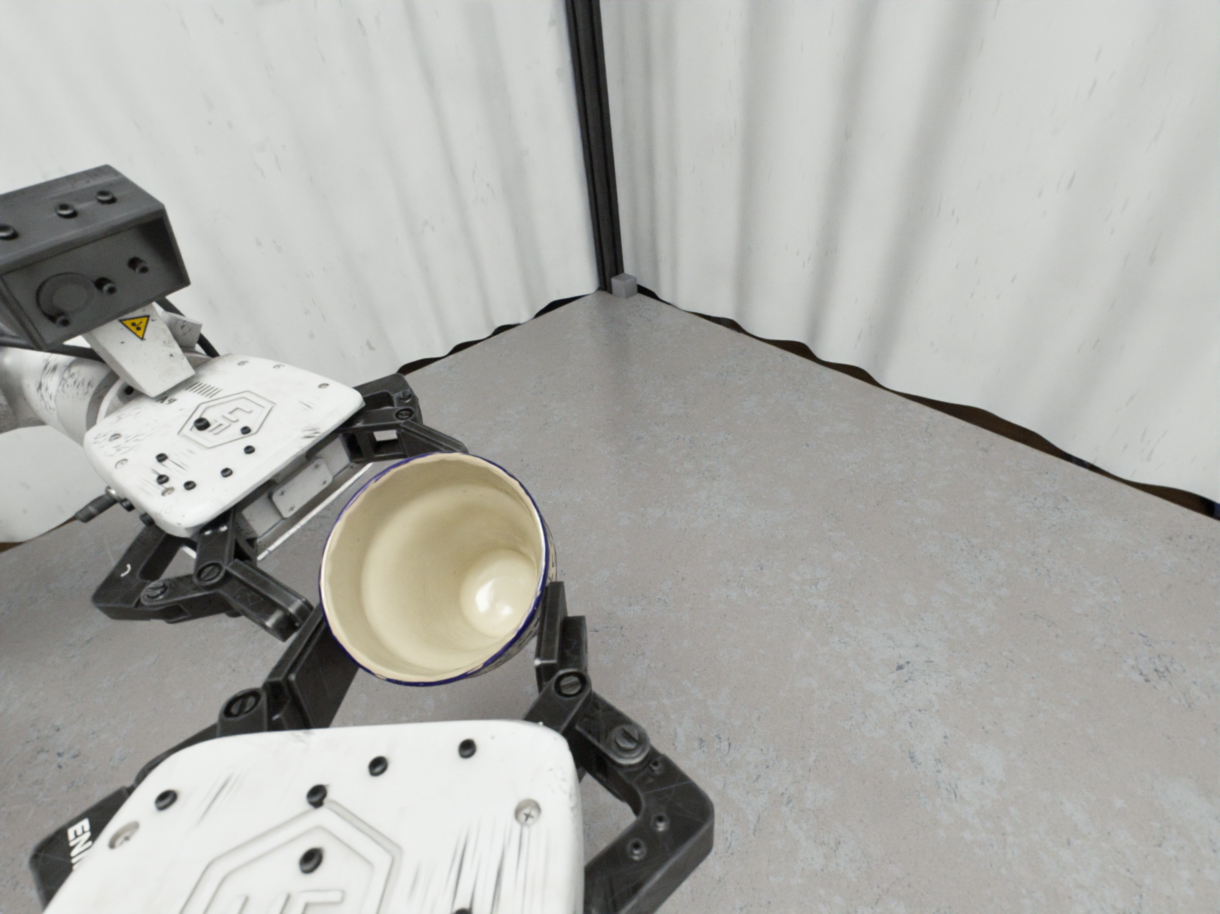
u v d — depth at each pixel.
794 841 0.394
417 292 0.941
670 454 0.734
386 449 0.301
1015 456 0.659
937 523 0.596
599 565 0.605
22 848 0.451
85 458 0.779
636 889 0.115
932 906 0.359
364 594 0.210
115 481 0.243
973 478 0.639
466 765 0.119
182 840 0.109
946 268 0.658
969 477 0.641
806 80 0.690
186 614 0.227
